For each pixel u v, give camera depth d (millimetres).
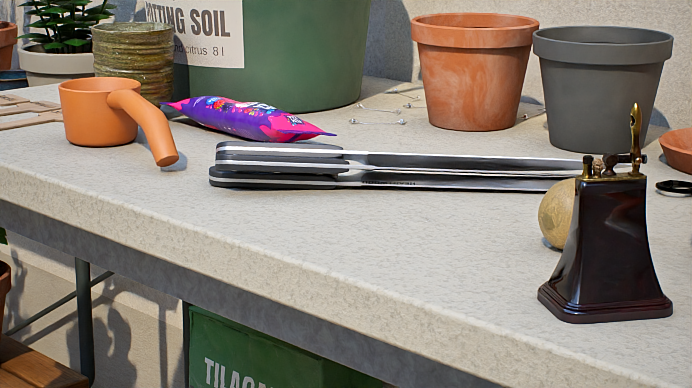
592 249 725
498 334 712
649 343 691
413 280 791
